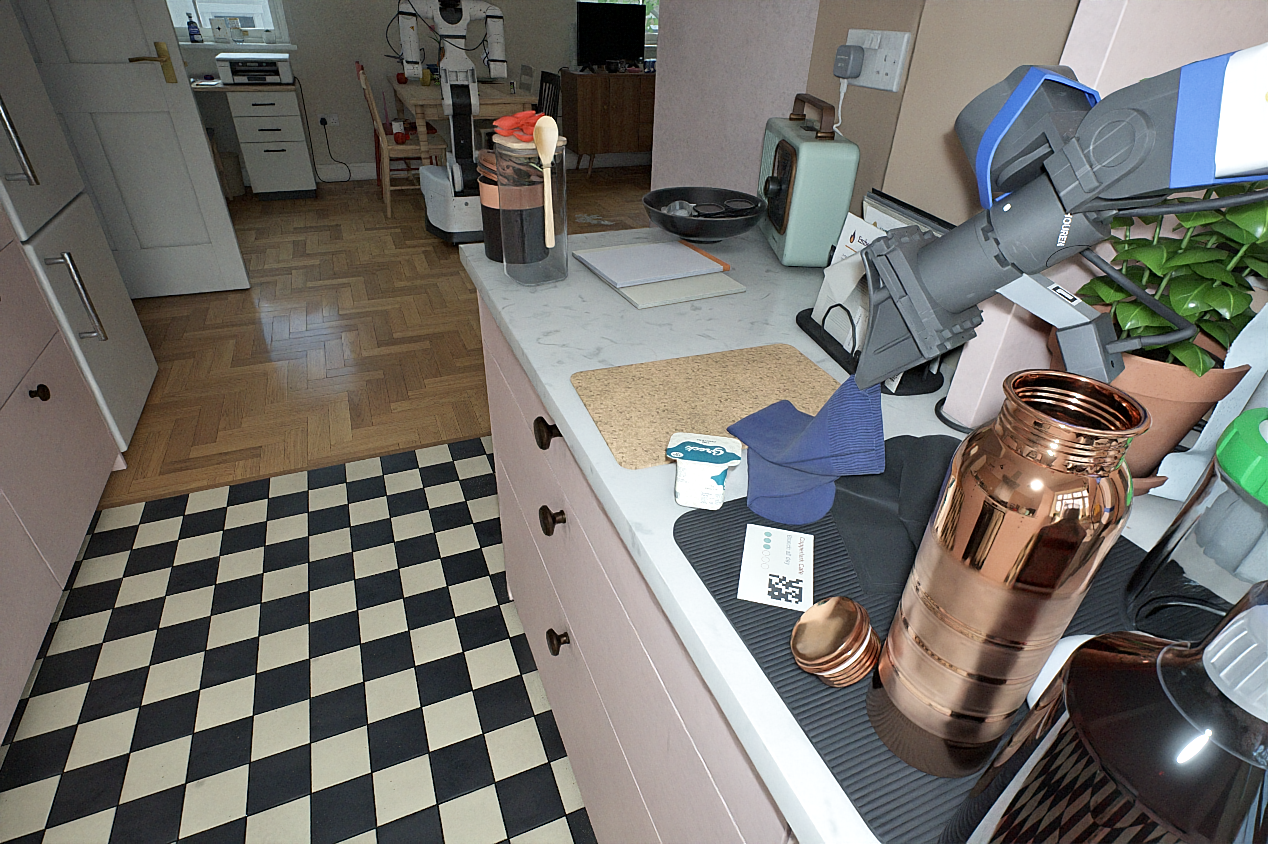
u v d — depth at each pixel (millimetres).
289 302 3173
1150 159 346
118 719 1344
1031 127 411
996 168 435
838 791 373
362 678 1445
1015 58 748
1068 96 412
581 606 894
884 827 354
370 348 2790
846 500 579
